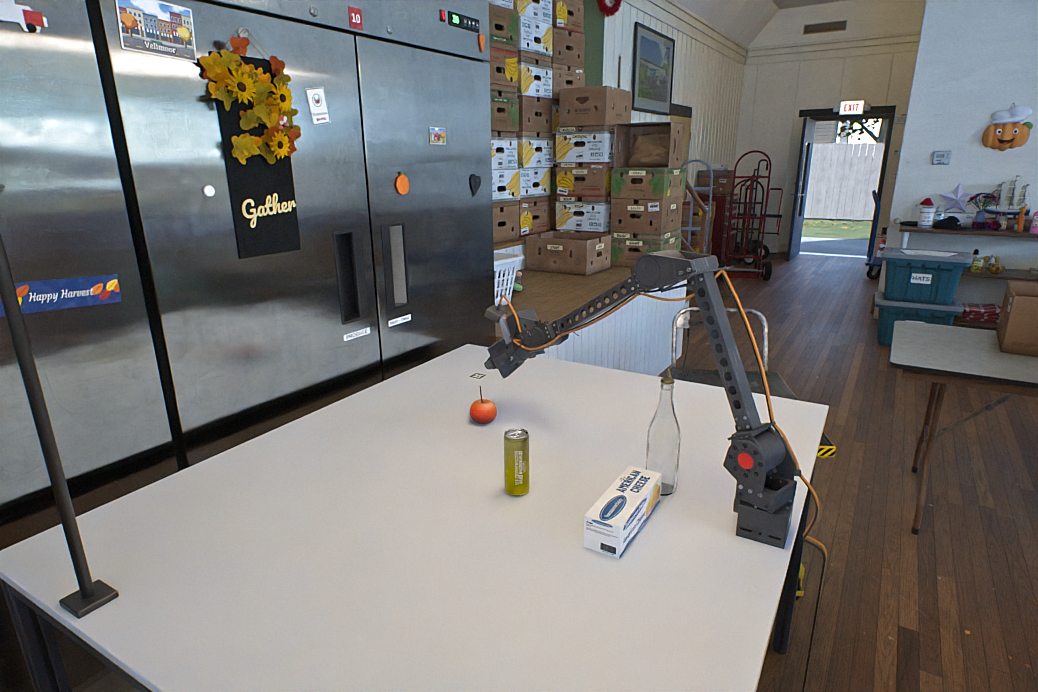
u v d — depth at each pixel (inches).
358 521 46.42
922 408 148.65
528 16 160.61
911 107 208.96
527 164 169.63
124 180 51.81
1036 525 101.34
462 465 54.76
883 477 116.97
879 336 198.26
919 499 98.21
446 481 52.06
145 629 35.89
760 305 253.52
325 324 70.86
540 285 148.61
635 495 44.70
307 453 57.33
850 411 147.36
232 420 62.34
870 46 341.33
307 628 35.83
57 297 47.54
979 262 197.30
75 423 50.00
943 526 101.34
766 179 387.85
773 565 40.91
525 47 160.75
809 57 358.04
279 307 65.14
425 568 40.99
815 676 72.38
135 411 53.95
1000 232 189.11
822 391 160.08
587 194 173.10
